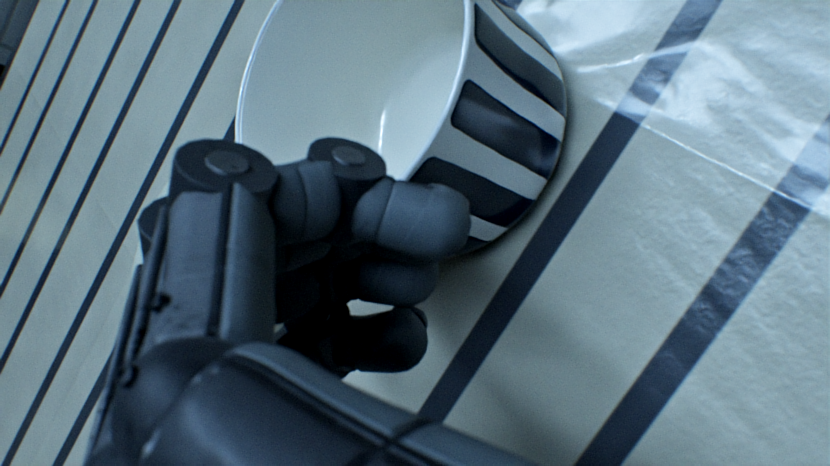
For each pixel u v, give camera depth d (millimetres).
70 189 491
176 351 75
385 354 169
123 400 73
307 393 71
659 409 196
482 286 244
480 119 189
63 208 492
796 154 186
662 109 214
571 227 226
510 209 220
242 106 242
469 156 193
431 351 252
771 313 182
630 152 218
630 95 222
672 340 197
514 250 238
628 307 208
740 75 201
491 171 204
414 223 124
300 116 256
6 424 478
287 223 114
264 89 247
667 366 197
